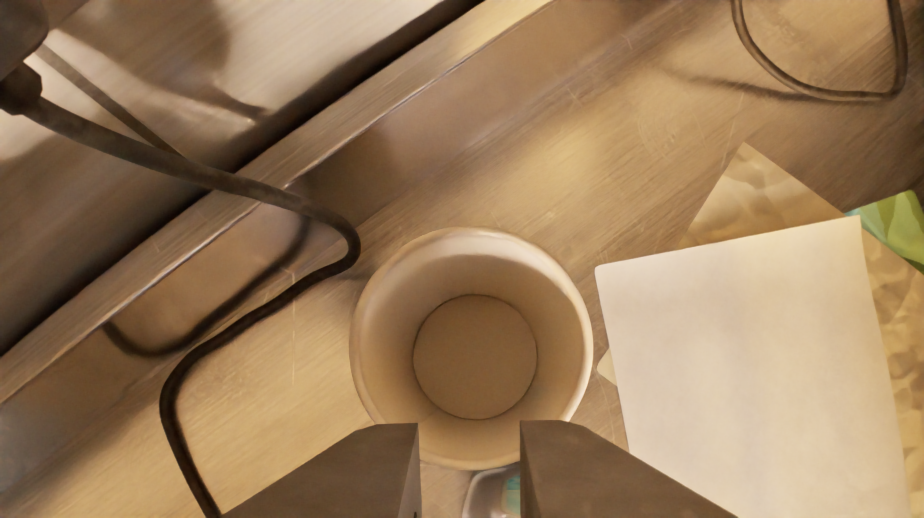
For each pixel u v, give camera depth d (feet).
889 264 1.140
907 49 1.202
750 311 1.135
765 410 1.103
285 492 0.425
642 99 1.221
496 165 1.209
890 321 1.120
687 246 1.165
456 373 1.121
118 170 0.782
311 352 1.163
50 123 0.467
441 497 1.110
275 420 1.144
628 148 1.205
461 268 1.003
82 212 0.800
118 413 1.156
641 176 1.195
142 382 1.151
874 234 1.154
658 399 1.118
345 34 0.856
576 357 0.865
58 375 0.888
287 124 0.957
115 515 1.122
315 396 1.149
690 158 1.197
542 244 1.180
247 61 0.772
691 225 1.172
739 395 1.110
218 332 1.176
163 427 1.128
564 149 1.210
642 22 1.220
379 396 0.877
